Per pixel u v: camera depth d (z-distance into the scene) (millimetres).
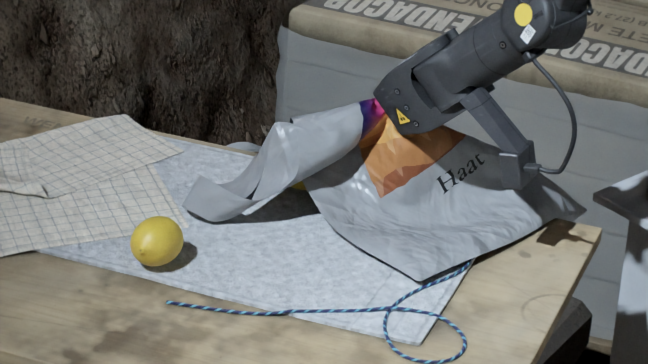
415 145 2166
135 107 3509
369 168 2184
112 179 2247
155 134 2355
